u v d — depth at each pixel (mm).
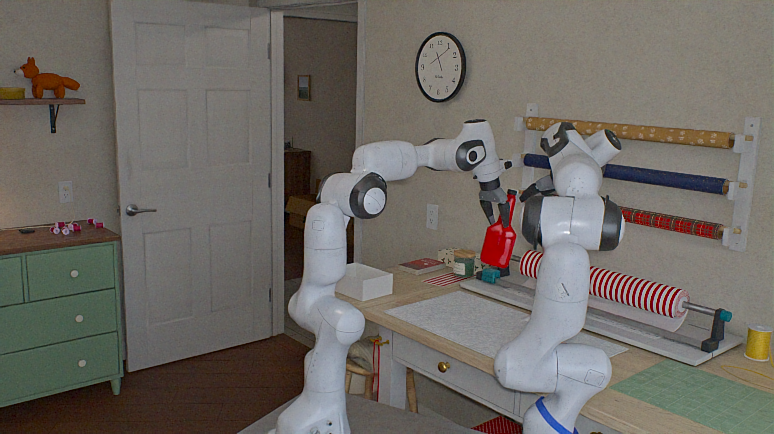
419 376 3435
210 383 3867
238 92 4107
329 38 7588
